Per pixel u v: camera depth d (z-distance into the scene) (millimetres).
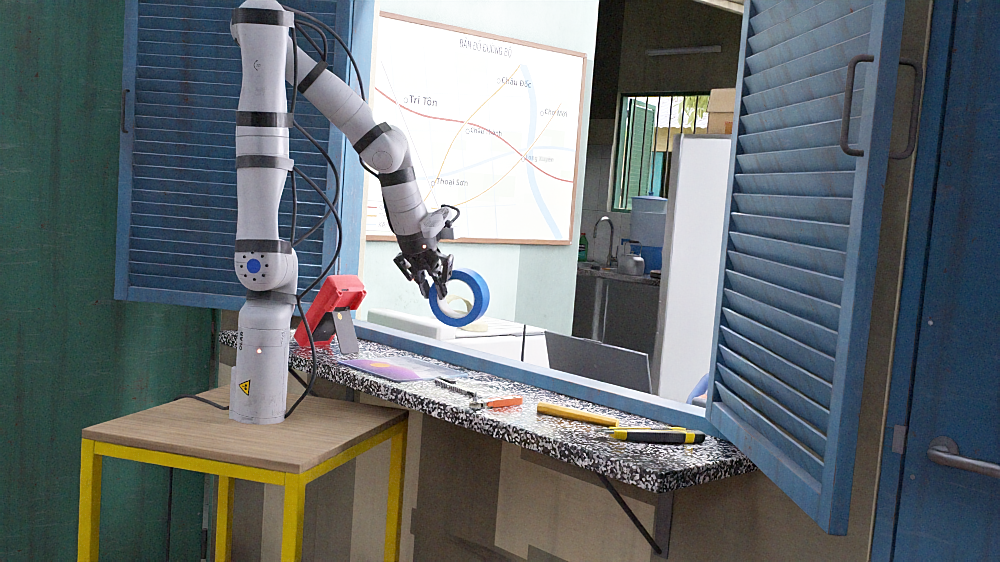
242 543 2868
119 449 1698
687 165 4445
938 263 1414
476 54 2996
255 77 1764
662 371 4560
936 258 1416
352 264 2531
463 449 2159
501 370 2075
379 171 1902
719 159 4322
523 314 3274
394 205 1951
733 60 6969
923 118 1428
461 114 2985
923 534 1434
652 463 1498
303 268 2495
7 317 2606
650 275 6848
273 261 1790
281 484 1615
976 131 1374
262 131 1773
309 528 2609
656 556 1781
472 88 3001
